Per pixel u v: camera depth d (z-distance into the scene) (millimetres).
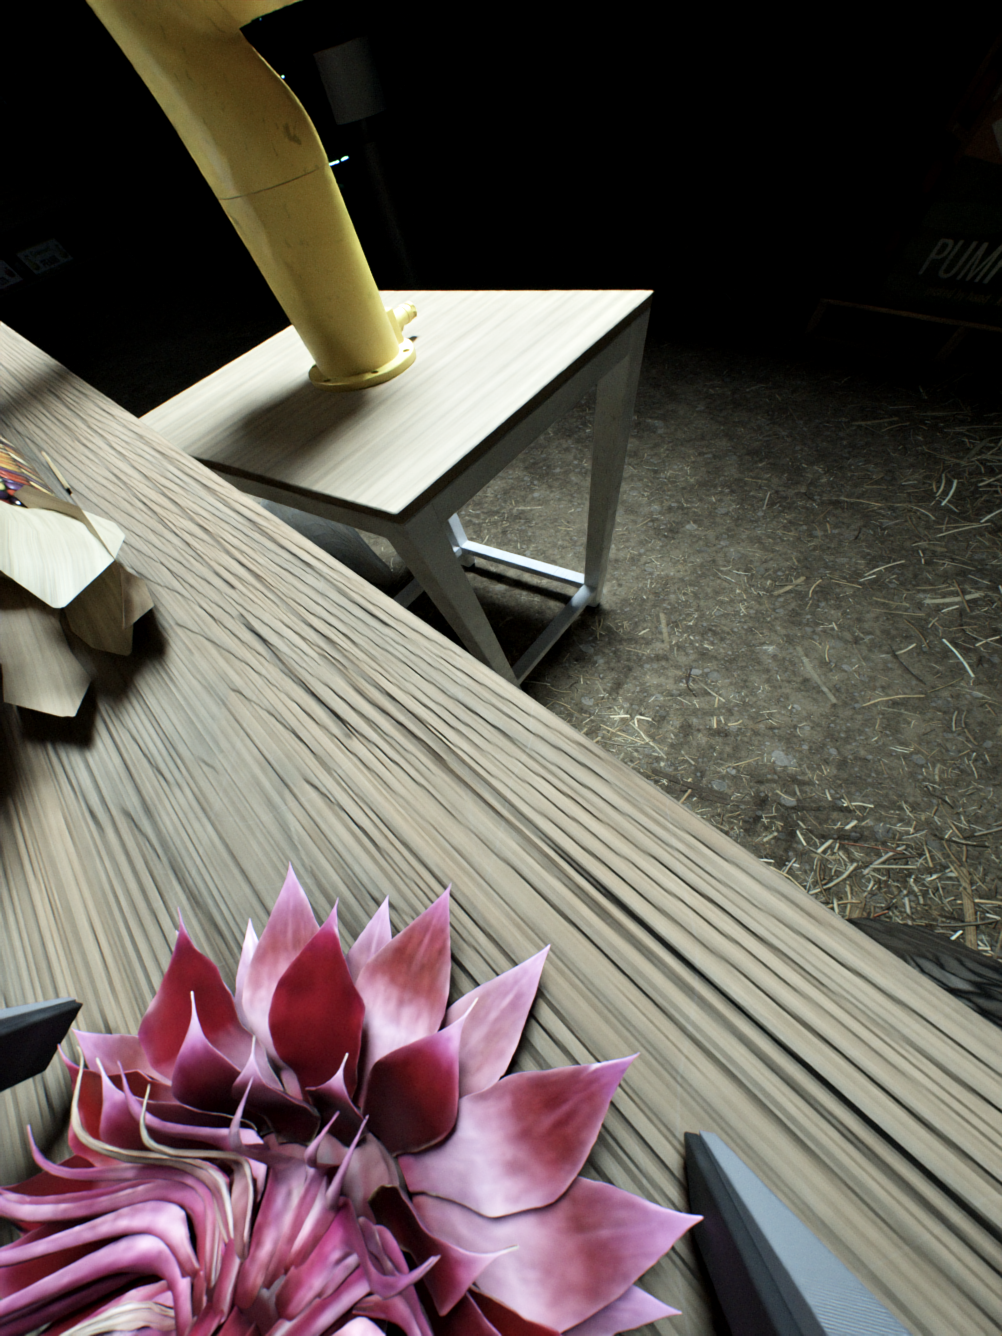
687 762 870
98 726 111
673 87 4226
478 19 5741
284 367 490
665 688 962
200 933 79
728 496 1231
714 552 1136
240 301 3184
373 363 414
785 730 867
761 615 1012
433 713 95
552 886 73
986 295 1184
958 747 793
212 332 2923
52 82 7523
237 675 111
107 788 101
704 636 1012
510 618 1149
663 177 2836
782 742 856
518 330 426
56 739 112
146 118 7657
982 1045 54
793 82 3472
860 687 883
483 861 77
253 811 90
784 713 885
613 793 79
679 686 959
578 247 2467
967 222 1124
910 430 1232
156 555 148
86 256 4343
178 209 4514
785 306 1710
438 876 77
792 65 3777
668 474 1327
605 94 4693
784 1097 55
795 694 901
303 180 293
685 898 68
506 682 97
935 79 2834
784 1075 56
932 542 1028
